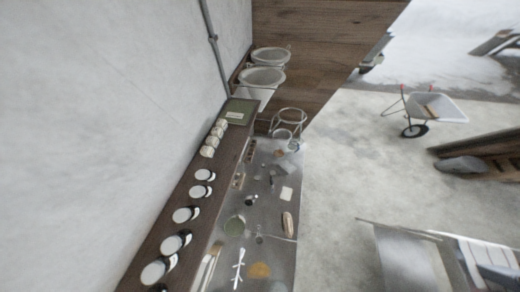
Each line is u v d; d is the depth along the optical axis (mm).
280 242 769
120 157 258
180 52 331
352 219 1551
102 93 207
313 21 713
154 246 369
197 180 469
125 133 255
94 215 240
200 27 376
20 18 131
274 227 809
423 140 2130
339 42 785
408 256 1207
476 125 2280
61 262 212
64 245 210
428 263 1179
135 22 224
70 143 187
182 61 345
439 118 1894
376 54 2451
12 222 158
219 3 431
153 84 284
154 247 368
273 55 878
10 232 158
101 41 191
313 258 1368
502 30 3140
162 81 303
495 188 1717
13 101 139
